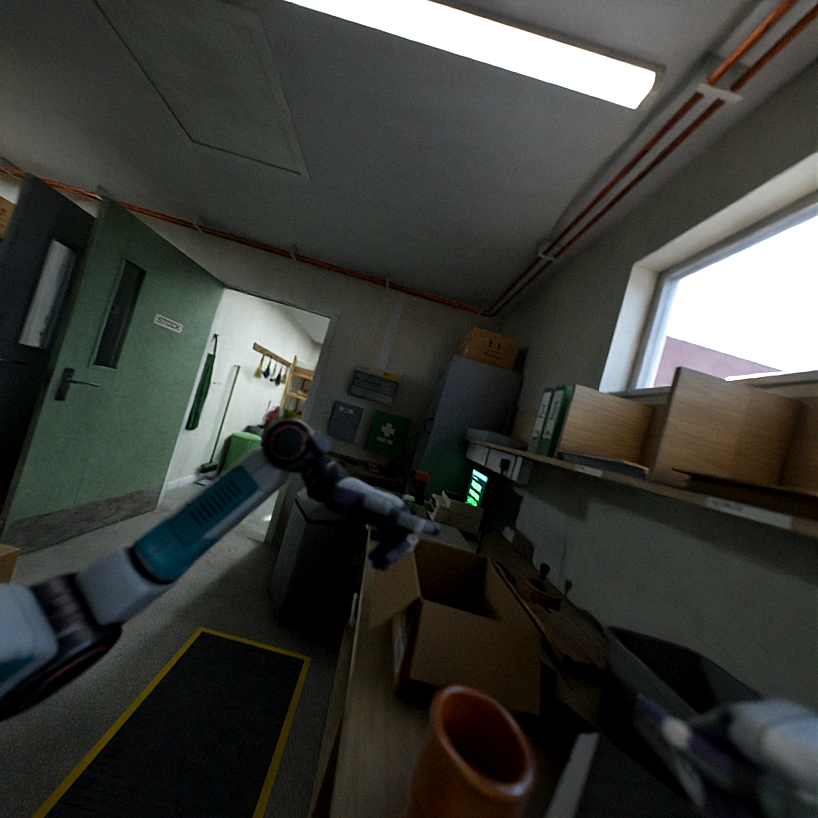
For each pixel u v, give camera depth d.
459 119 1.098
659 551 0.756
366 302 2.604
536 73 0.852
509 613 0.563
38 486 1.640
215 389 3.260
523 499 1.458
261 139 1.443
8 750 0.916
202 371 2.893
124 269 2.218
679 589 0.688
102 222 1.584
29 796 0.840
